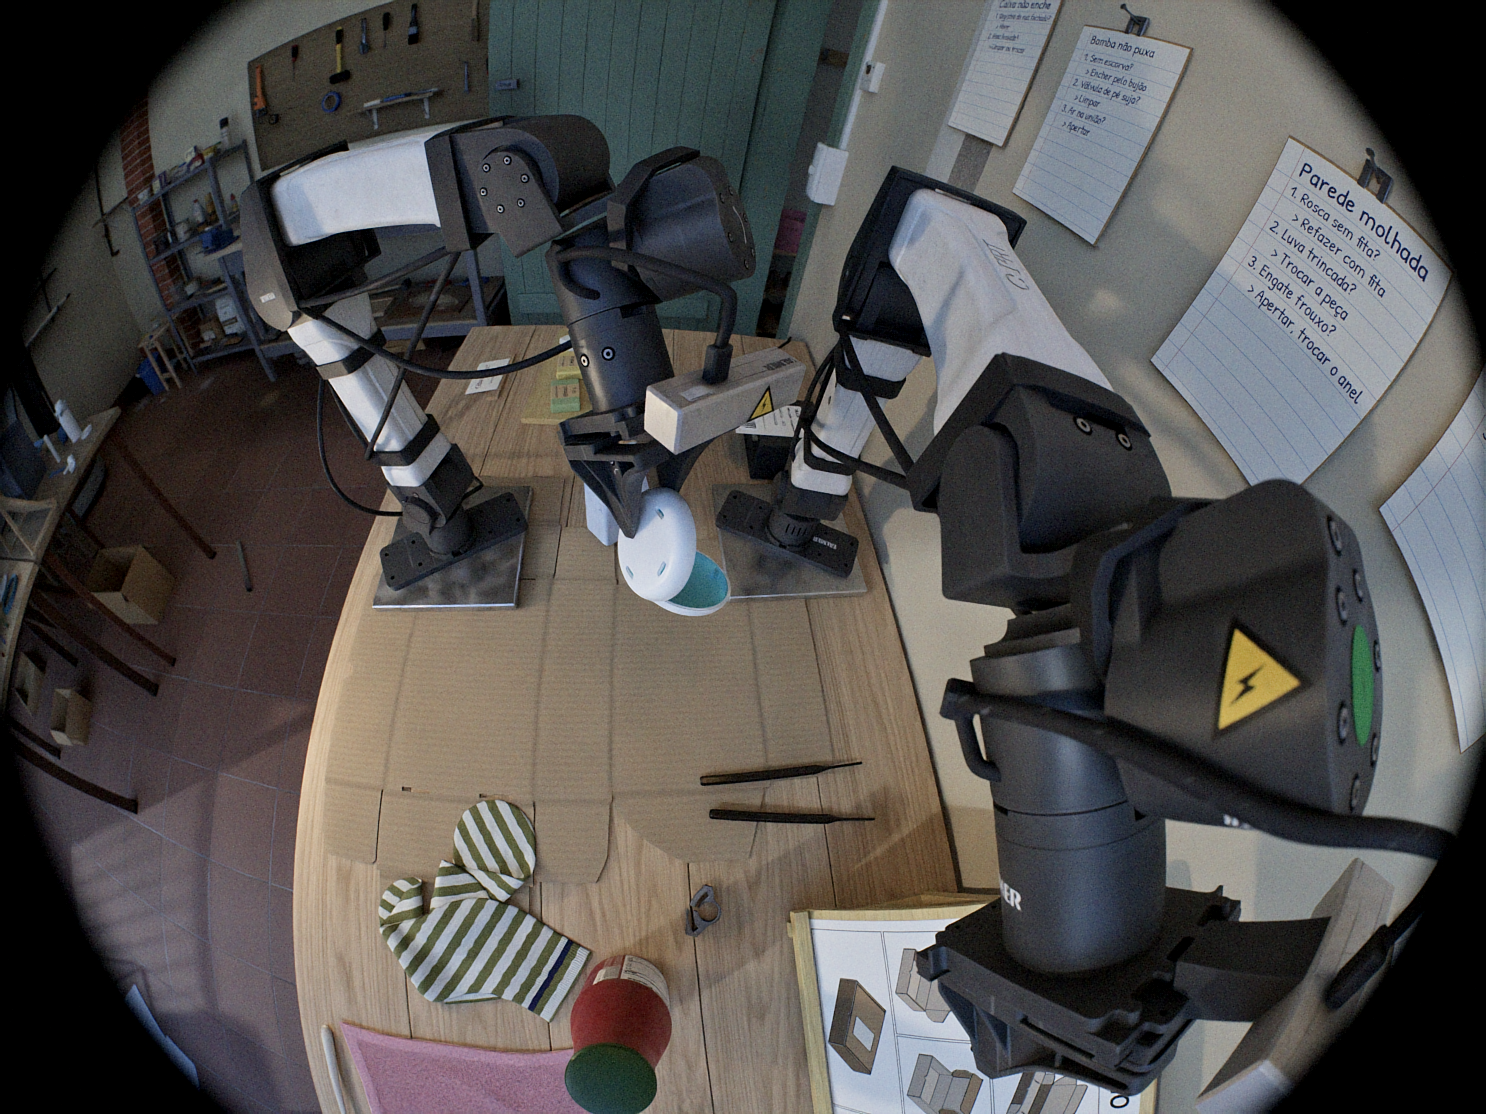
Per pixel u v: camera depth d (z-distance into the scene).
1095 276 0.287
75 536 0.803
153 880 0.517
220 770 0.858
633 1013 0.229
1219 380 0.196
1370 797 0.083
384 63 1.054
